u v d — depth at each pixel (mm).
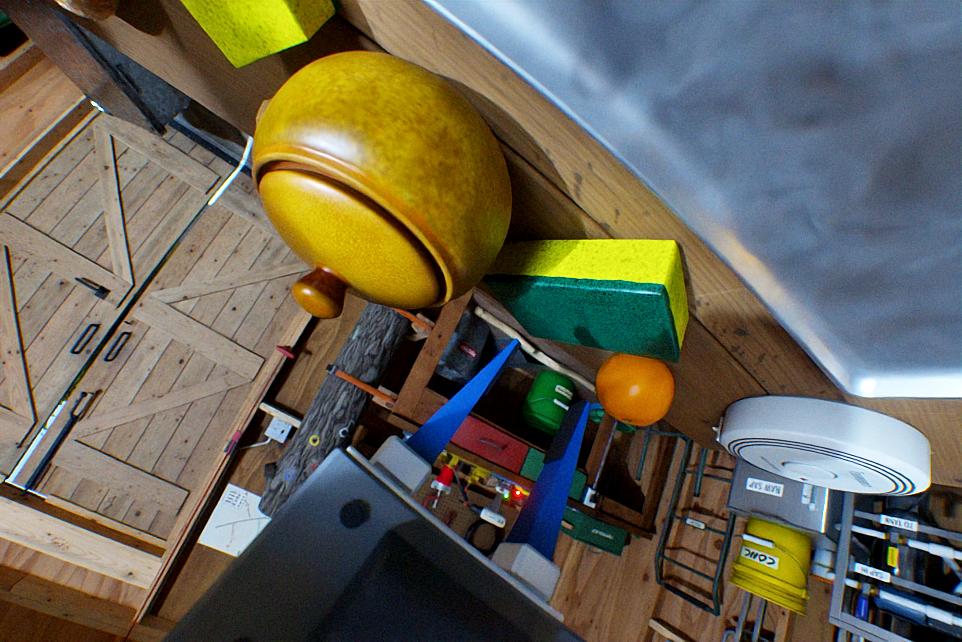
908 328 120
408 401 1483
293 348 1904
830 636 1202
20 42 1469
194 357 1726
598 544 1939
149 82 1103
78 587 1375
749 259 128
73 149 1556
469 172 111
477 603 76
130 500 1523
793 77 76
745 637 1383
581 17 87
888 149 78
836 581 894
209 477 1612
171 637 57
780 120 86
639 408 234
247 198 1902
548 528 117
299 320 1891
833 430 183
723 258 125
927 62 62
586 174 141
